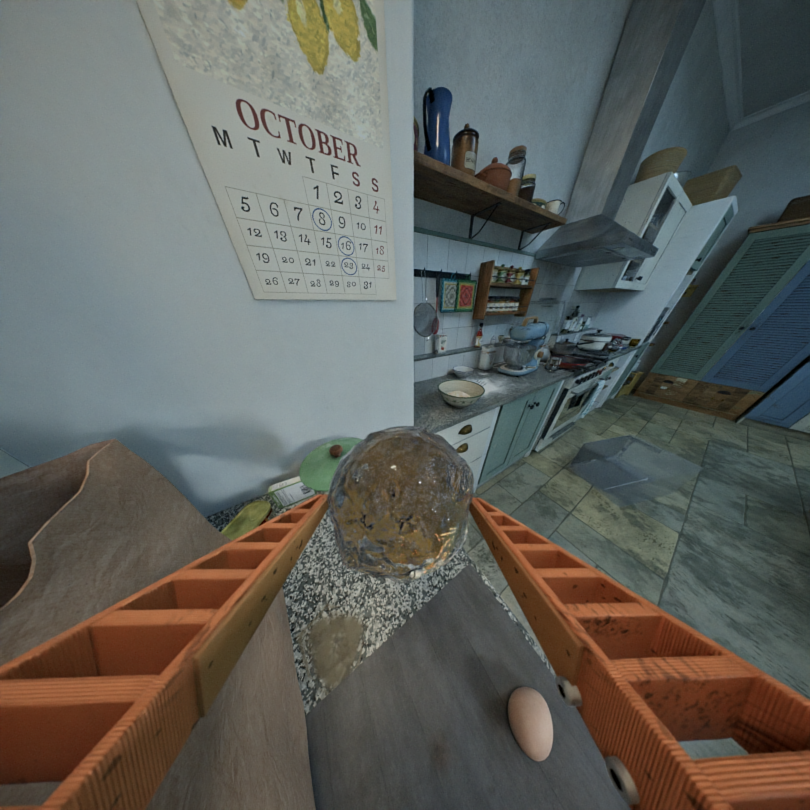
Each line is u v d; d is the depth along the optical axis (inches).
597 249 44.80
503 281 48.21
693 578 40.49
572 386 56.99
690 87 57.37
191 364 12.95
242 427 16.32
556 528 49.85
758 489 59.56
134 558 4.85
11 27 6.74
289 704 8.47
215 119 9.41
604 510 53.98
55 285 9.24
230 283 12.22
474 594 12.76
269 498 19.38
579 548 45.66
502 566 2.35
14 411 10.19
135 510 5.28
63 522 3.80
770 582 39.80
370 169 13.18
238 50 8.95
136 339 11.25
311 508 2.91
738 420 91.87
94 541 4.12
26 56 7.02
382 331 19.09
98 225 9.13
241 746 5.54
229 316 12.87
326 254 13.98
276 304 13.88
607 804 7.38
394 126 12.96
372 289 16.71
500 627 11.45
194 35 8.30
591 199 48.45
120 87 8.06
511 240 47.79
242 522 14.15
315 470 14.96
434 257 39.06
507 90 32.94
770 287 78.04
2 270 8.46
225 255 11.60
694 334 95.72
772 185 79.91
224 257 11.61
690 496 57.65
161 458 14.37
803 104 72.01
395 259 16.73
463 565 14.24
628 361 92.71
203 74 8.77
